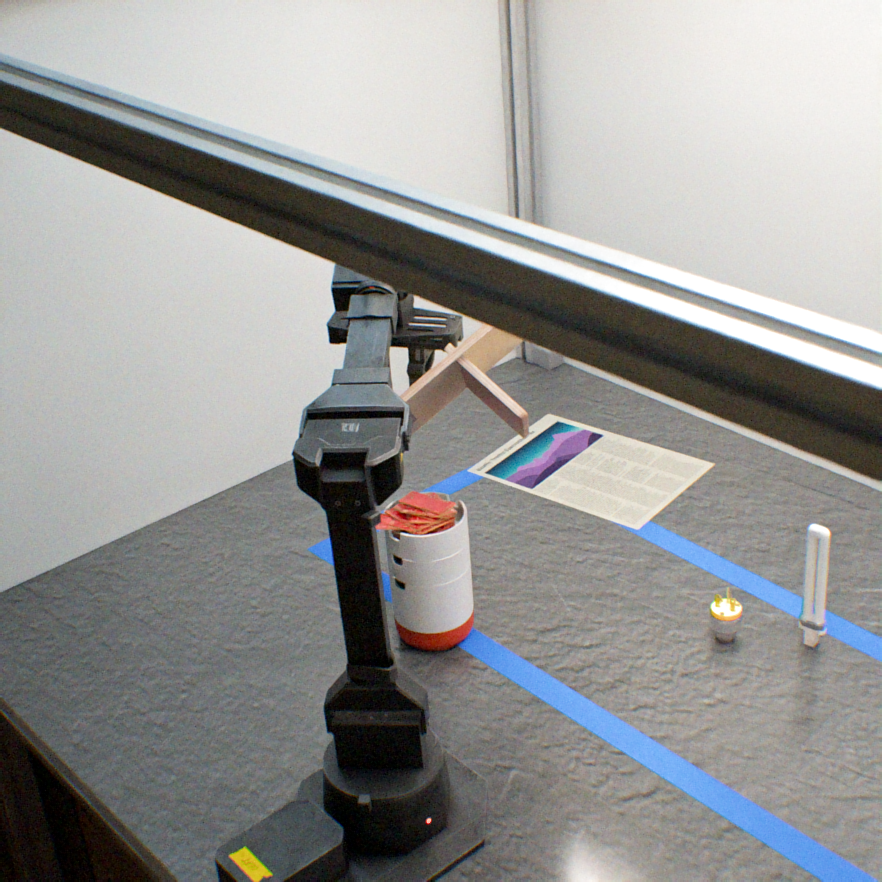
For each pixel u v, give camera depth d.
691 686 1.624
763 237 1.947
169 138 0.857
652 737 1.553
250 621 1.798
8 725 1.767
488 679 1.661
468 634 1.740
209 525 2.008
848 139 1.783
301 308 2.070
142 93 1.786
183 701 1.668
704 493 1.986
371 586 1.308
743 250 1.984
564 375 2.340
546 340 0.648
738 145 1.921
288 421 2.127
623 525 1.929
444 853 1.413
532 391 2.298
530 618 1.759
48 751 1.624
